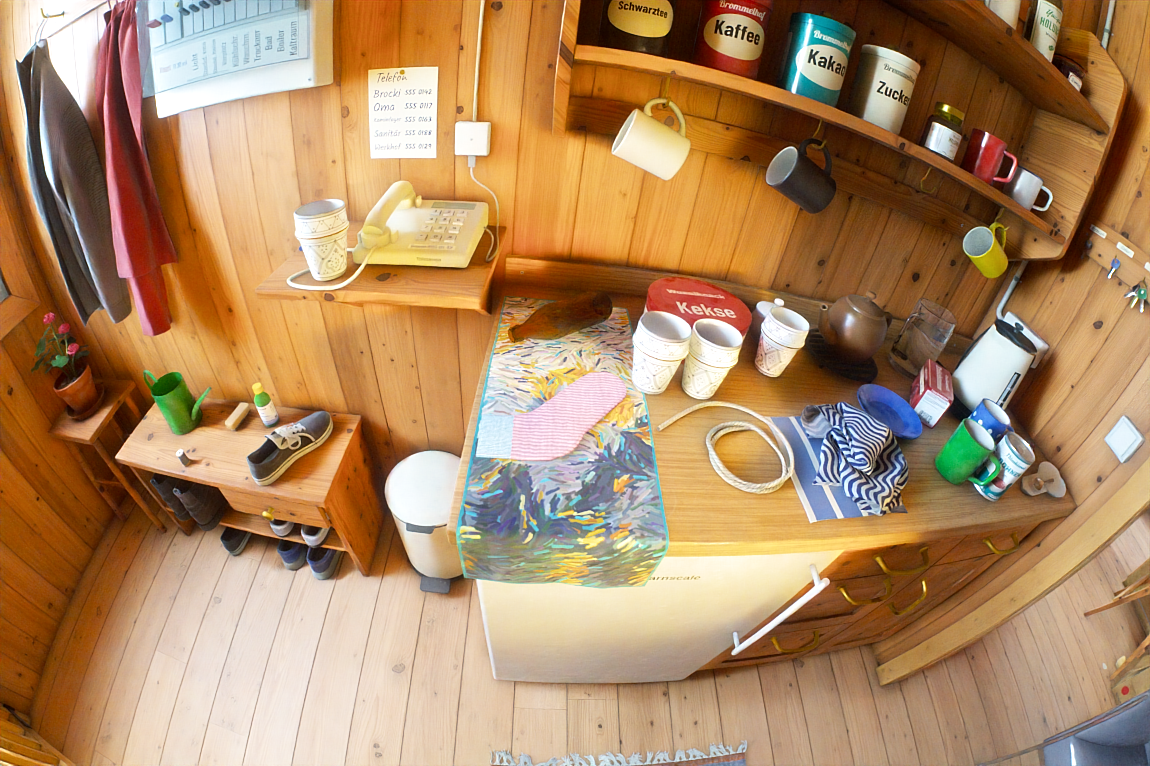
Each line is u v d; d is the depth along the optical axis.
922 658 0.941
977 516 0.536
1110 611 1.141
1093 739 0.418
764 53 0.573
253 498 0.924
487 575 0.511
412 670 1.044
